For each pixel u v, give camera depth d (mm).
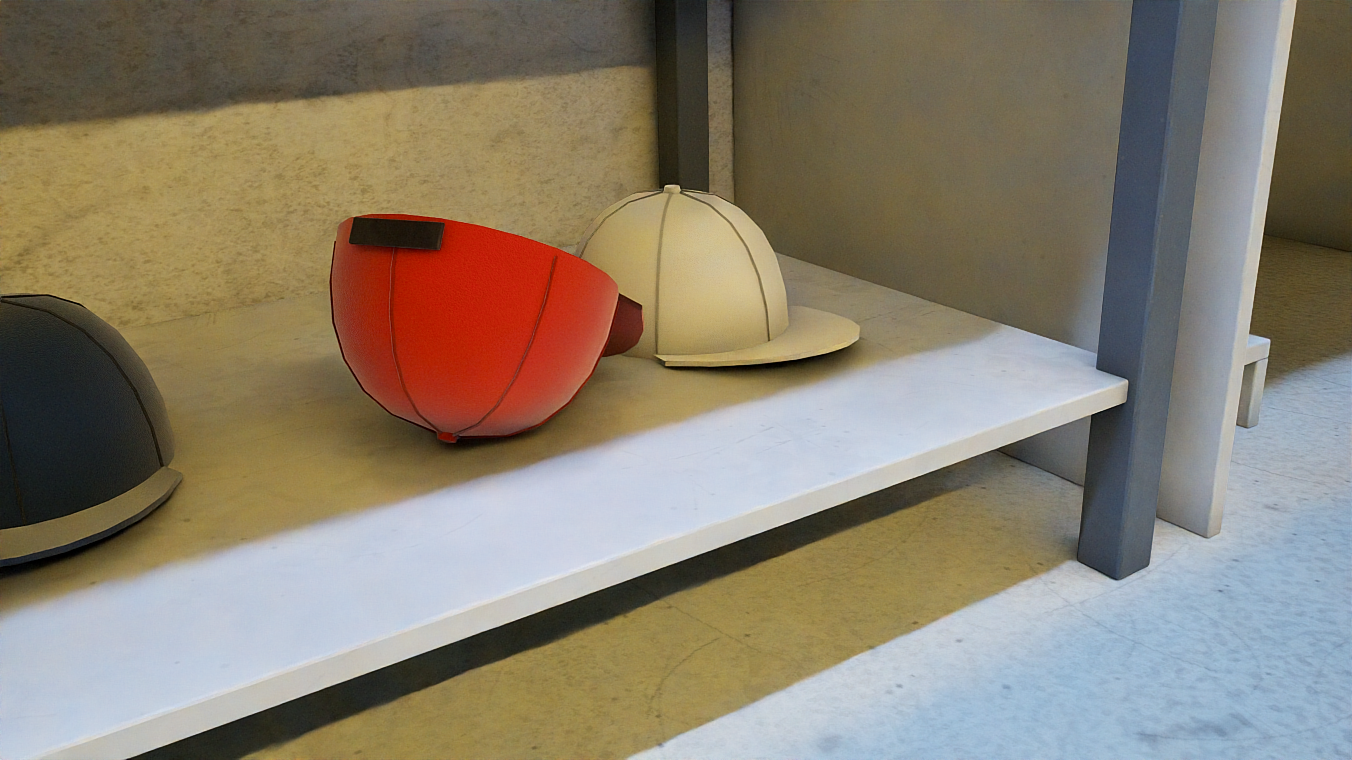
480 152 1247
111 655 596
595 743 784
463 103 1222
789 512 744
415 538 700
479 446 818
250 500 750
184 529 716
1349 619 900
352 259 738
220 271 1133
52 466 718
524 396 757
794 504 745
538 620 921
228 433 847
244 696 574
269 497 753
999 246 1129
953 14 1115
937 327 1027
